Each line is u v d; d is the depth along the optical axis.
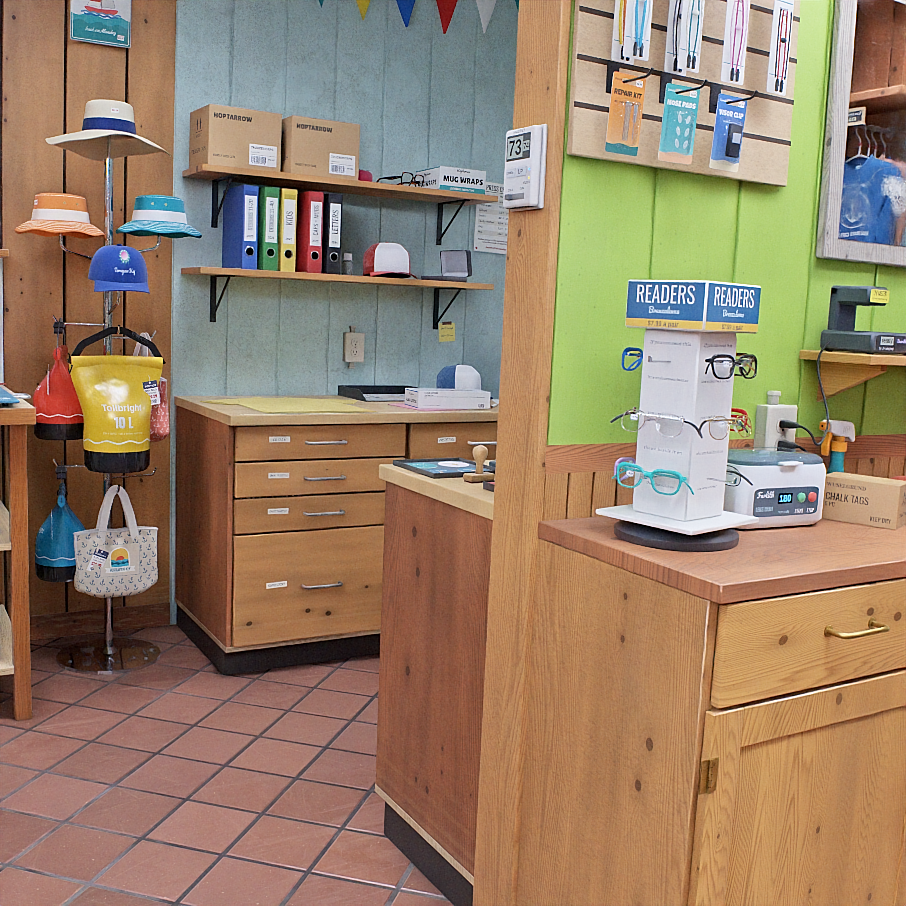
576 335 1.736
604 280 1.749
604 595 1.598
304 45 3.762
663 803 1.491
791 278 1.975
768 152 1.873
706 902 1.460
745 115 1.833
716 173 1.817
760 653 1.438
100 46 3.410
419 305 4.158
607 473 1.813
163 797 2.488
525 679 1.782
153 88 3.517
